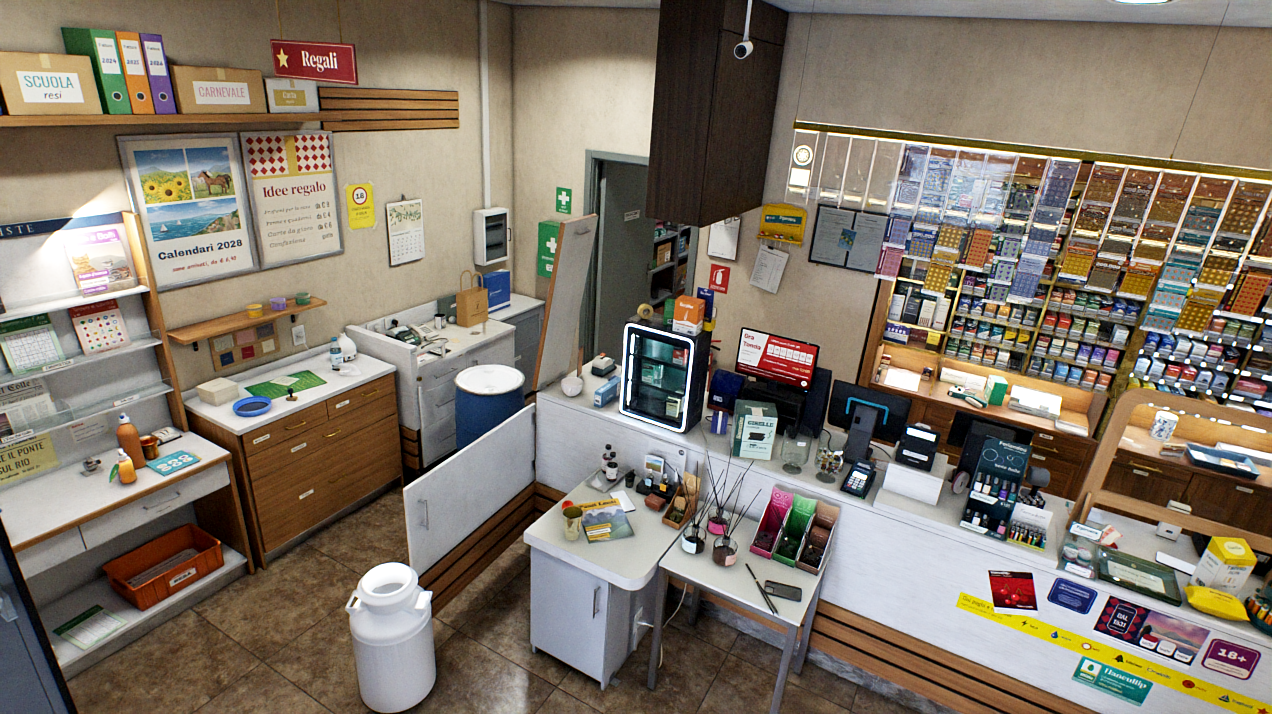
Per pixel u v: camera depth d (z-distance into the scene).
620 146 4.723
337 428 3.713
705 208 3.514
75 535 2.694
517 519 3.665
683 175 3.487
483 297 4.833
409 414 4.149
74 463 3.022
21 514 2.675
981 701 2.803
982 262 2.770
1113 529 2.614
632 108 4.583
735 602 2.605
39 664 1.159
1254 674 2.259
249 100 3.093
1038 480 2.869
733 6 3.185
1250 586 2.471
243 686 2.881
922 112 3.716
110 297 2.899
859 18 3.720
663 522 2.978
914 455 2.753
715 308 4.754
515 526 3.681
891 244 2.928
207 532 3.394
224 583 3.402
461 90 4.567
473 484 3.216
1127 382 3.696
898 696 3.045
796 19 3.884
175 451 3.178
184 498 3.066
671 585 3.535
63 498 2.789
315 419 3.567
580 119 4.814
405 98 4.151
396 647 2.665
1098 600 2.440
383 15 3.879
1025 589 2.562
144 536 3.389
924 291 2.876
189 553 3.417
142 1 2.824
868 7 3.419
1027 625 2.605
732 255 4.547
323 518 3.790
